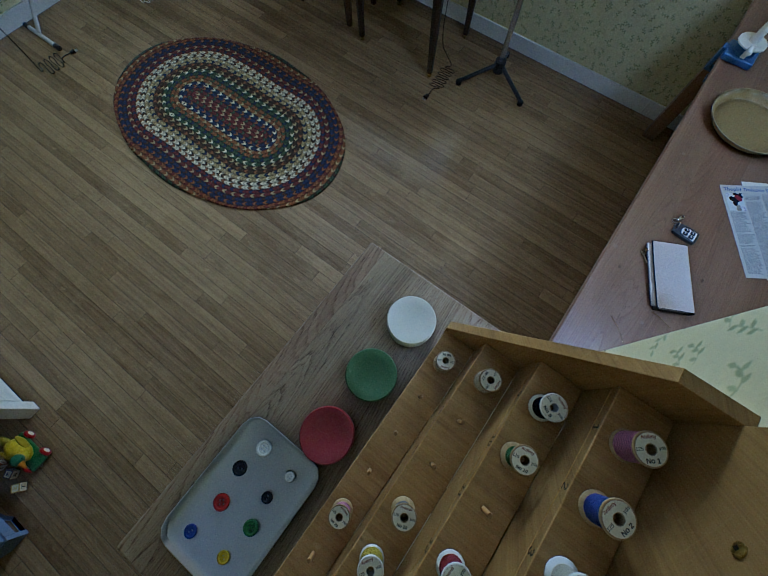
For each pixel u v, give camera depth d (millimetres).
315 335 735
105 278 1749
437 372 489
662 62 1843
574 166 1966
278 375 709
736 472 223
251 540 616
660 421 296
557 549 267
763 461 213
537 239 1821
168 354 1630
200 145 1998
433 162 1973
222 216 1861
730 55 1179
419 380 486
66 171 1950
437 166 1964
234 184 1915
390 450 458
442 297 762
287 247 1805
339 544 425
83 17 2336
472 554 318
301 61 2214
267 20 2330
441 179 1937
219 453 647
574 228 1842
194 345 1644
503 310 1700
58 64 2197
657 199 1025
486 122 2063
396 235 1827
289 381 705
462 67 2200
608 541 268
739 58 1173
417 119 2069
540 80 2167
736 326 313
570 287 1737
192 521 625
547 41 2104
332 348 726
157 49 2234
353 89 2142
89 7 2367
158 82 2146
